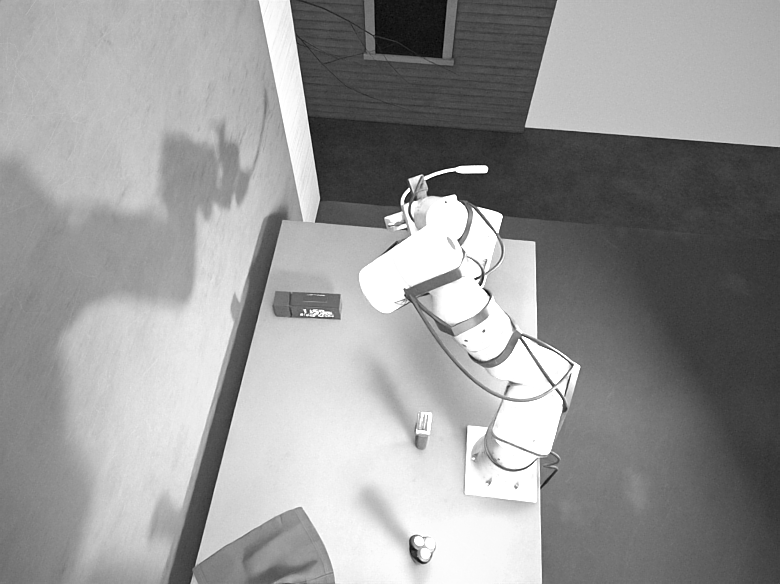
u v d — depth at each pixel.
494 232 1.380
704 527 2.136
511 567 1.419
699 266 2.708
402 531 1.462
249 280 1.886
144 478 1.273
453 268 1.035
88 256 0.982
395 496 1.505
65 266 0.922
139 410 1.218
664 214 7.389
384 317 1.769
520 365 1.151
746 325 2.551
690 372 2.442
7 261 0.794
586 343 2.514
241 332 1.856
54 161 0.871
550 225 2.834
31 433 0.879
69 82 0.887
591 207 7.454
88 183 0.961
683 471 2.238
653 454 2.271
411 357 1.702
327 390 1.652
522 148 7.978
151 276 1.213
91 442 1.047
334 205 2.906
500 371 1.158
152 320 1.237
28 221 0.827
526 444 1.167
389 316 1.771
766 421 2.334
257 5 1.703
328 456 1.558
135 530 1.254
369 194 7.590
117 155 1.040
